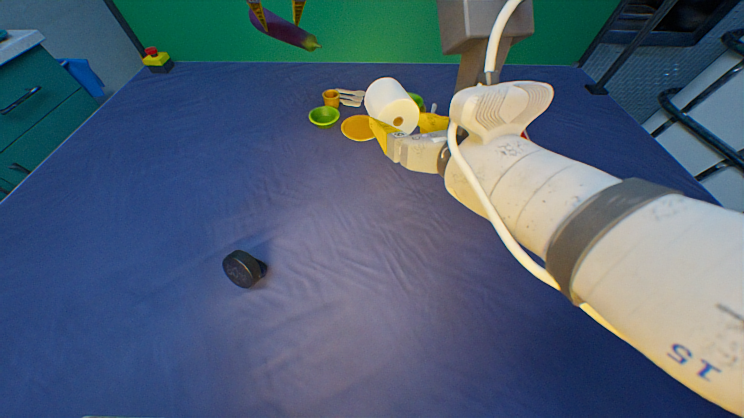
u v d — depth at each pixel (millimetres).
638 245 108
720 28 1058
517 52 995
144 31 940
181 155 705
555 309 467
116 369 407
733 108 745
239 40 967
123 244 540
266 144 734
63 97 990
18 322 446
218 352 423
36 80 903
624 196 119
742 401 79
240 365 412
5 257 520
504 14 162
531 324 451
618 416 375
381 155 709
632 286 105
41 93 919
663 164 696
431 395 390
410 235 558
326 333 441
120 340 432
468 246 543
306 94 891
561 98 889
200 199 614
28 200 609
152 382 397
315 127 781
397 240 551
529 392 393
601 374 407
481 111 177
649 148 735
